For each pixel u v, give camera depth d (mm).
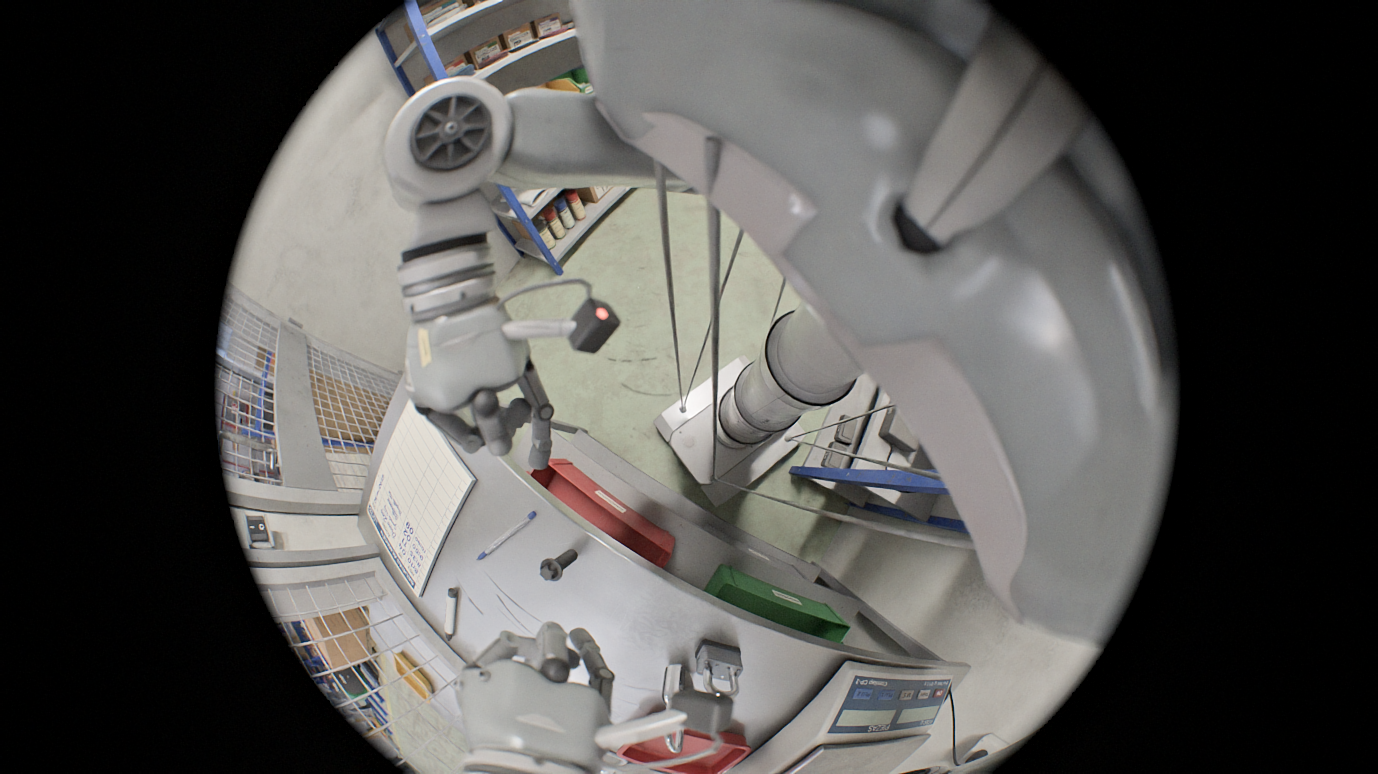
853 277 81
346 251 475
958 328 62
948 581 453
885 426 698
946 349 67
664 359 1356
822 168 70
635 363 1352
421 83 296
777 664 257
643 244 1526
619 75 77
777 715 228
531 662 110
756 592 582
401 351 1004
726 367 1207
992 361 56
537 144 100
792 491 1209
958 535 517
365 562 217
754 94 69
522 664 75
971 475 69
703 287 1452
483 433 138
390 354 938
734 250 346
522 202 1042
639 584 289
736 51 58
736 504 1198
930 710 149
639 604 282
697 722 67
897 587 615
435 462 306
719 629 274
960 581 416
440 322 102
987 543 67
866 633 587
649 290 1448
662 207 172
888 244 69
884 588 663
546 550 296
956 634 316
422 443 312
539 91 82
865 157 59
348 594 148
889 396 88
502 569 285
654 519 741
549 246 1359
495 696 51
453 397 110
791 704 234
